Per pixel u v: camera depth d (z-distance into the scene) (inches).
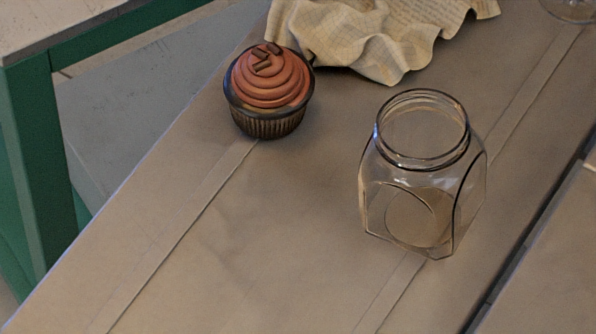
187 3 54.26
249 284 44.44
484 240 45.39
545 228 43.11
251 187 46.14
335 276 44.64
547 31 49.46
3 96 53.37
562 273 42.38
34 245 61.52
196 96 47.81
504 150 47.05
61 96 72.99
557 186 46.82
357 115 47.58
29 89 52.95
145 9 53.26
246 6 76.06
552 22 49.65
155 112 72.65
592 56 48.99
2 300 81.61
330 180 46.34
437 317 44.04
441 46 49.04
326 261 44.89
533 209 45.99
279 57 45.51
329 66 48.52
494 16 49.72
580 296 42.03
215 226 45.41
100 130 72.05
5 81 52.02
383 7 48.71
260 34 49.11
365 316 43.86
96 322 43.55
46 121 54.76
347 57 47.92
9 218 74.11
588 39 49.34
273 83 45.29
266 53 45.59
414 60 48.27
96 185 70.52
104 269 44.57
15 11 51.88
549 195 46.39
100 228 45.27
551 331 41.45
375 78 48.01
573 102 48.05
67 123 72.21
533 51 49.03
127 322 43.71
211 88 47.97
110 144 71.66
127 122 72.32
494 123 47.56
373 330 43.64
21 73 52.10
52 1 52.14
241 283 44.45
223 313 43.93
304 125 47.34
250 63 45.51
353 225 45.54
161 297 44.15
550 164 46.83
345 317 43.96
